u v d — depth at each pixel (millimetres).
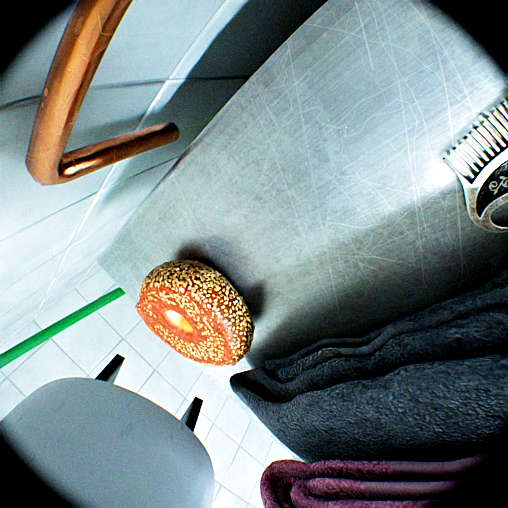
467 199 104
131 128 211
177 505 64
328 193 132
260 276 181
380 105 103
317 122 117
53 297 640
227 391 296
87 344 784
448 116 95
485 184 99
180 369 961
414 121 101
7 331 527
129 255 230
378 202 125
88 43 70
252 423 1074
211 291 169
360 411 130
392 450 135
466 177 103
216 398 1012
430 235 122
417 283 138
